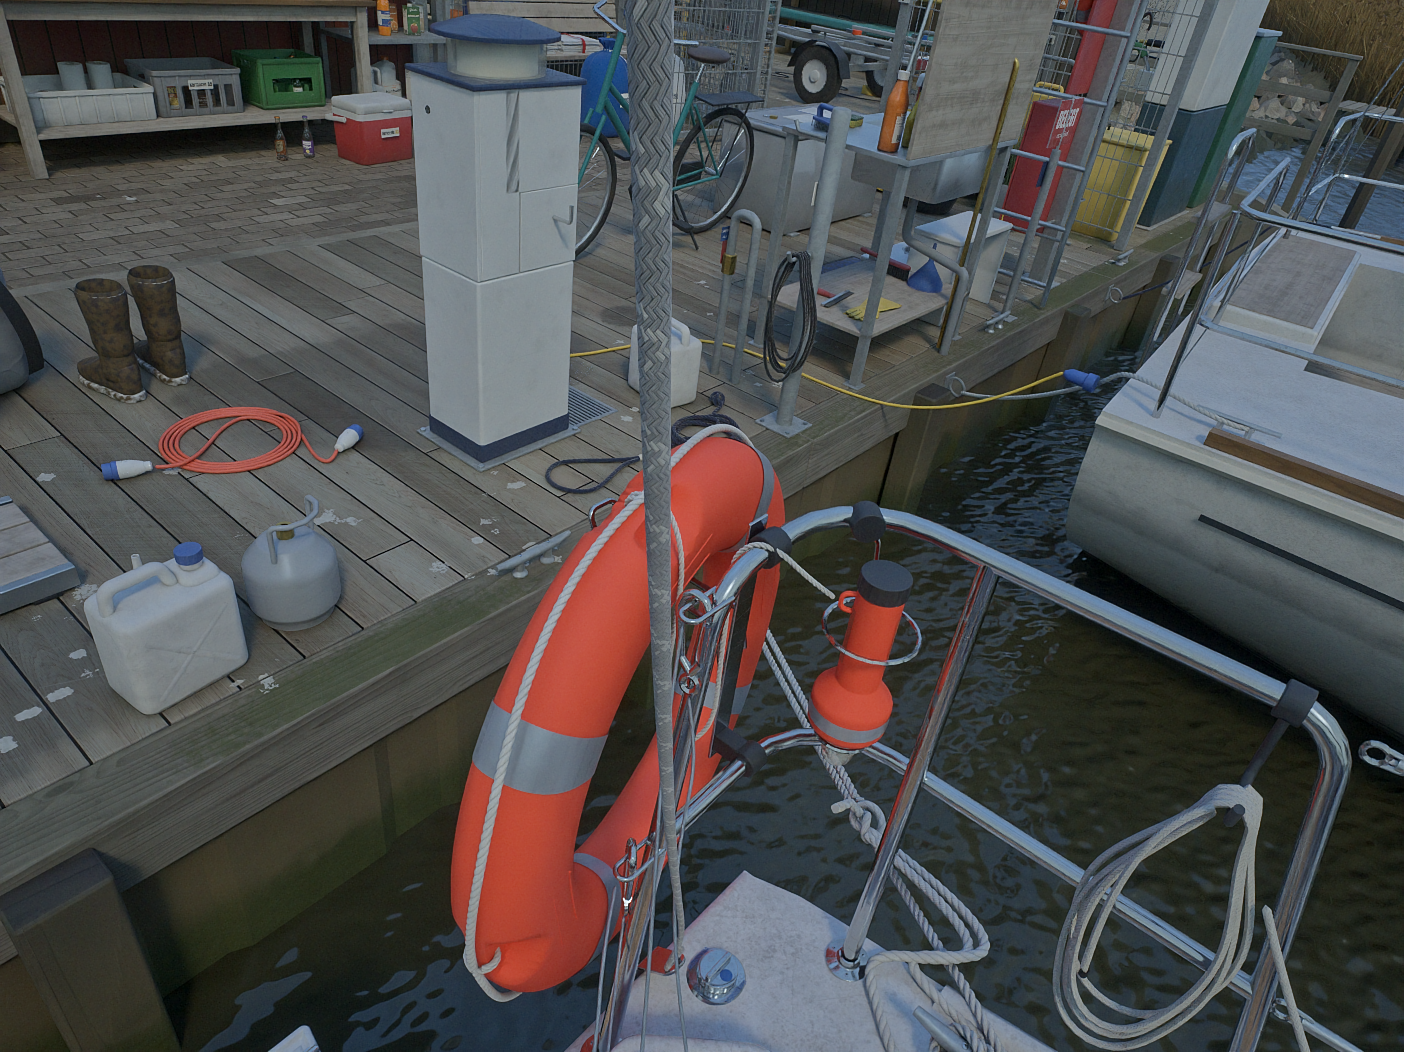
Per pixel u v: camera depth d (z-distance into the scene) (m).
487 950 0.978
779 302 3.718
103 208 4.303
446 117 2.344
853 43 9.100
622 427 3.144
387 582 2.329
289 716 1.936
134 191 4.553
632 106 0.141
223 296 3.645
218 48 5.542
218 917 2.086
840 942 1.287
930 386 3.818
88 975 1.691
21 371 2.835
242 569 2.076
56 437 2.691
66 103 4.600
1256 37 6.444
